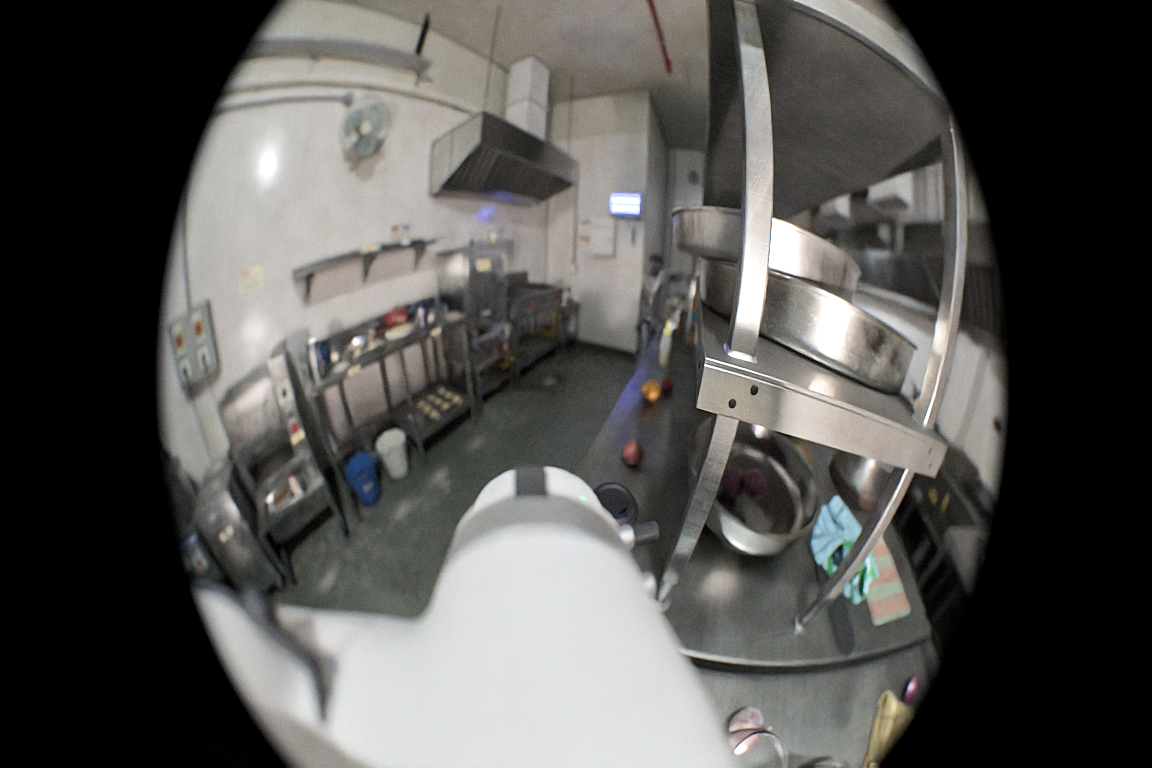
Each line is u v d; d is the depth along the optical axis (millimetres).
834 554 312
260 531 383
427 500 1482
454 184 1927
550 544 58
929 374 82
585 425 2410
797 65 109
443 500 1516
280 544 577
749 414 192
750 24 86
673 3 943
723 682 200
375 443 1534
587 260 3728
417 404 2015
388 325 1653
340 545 941
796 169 353
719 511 408
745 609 317
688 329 1512
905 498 772
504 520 67
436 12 843
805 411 164
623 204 3192
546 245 3944
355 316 1464
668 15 1103
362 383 1619
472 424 2285
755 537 351
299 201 721
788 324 242
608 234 3322
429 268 2113
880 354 149
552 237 3856
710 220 303
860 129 111
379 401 1813
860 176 198
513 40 1551
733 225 273
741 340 202
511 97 2139
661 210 4357
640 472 650
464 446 2016
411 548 1151
